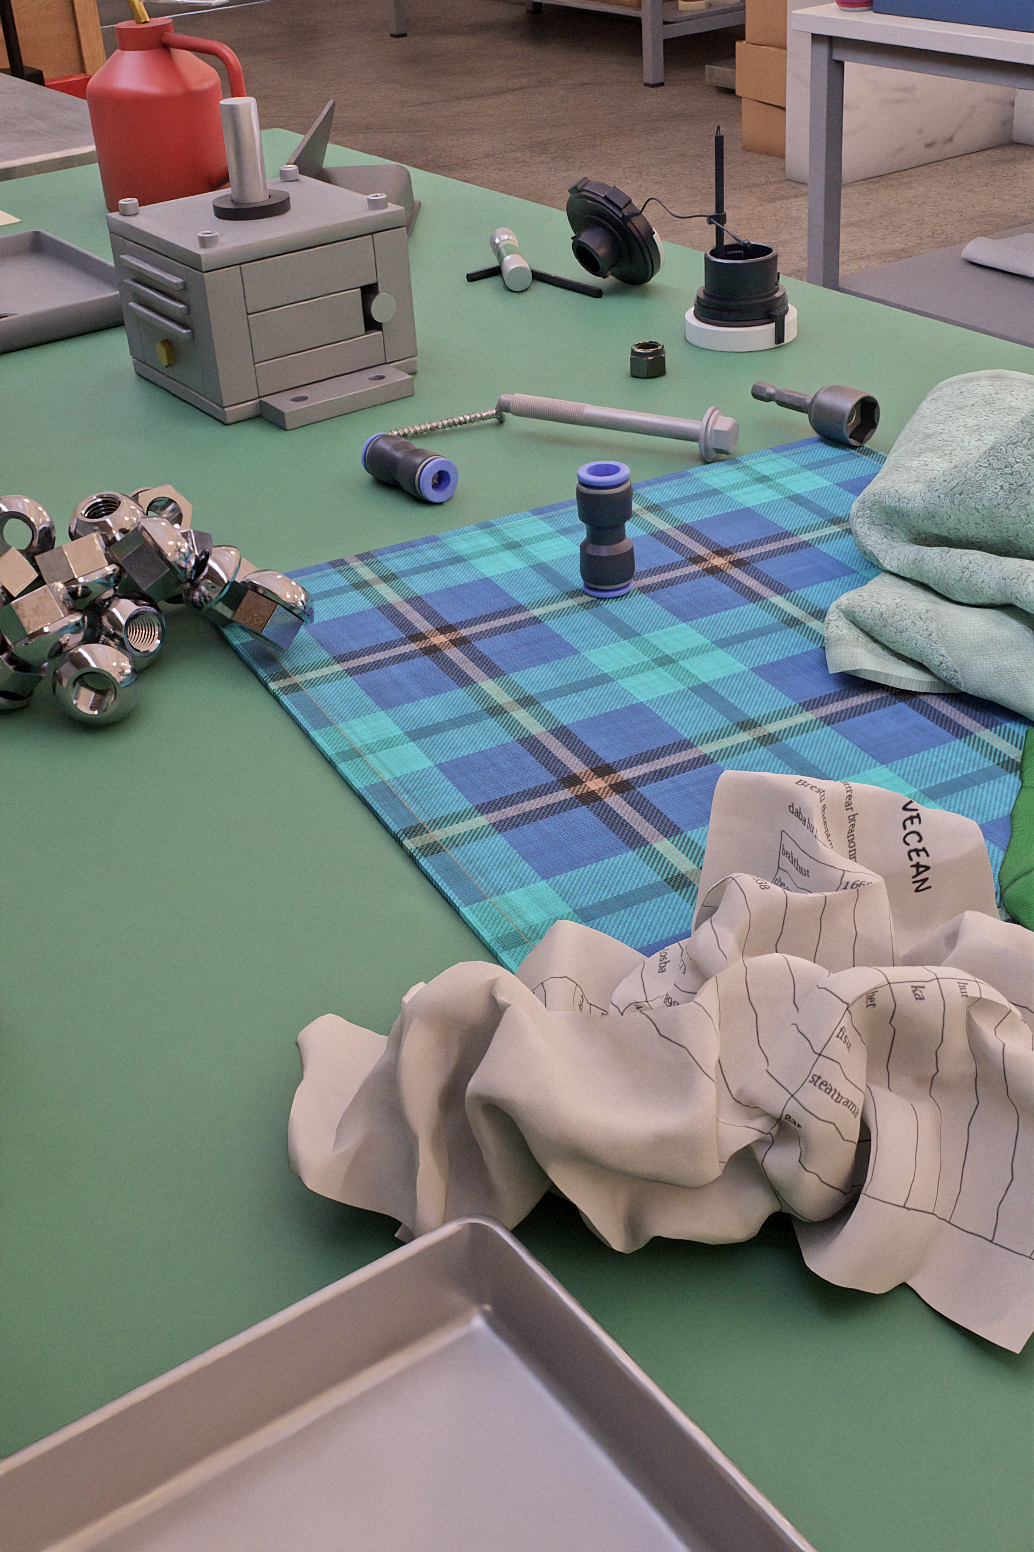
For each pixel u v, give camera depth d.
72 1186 0.358
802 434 0.682
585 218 0.842
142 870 0.455
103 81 1.007
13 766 0.504
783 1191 0.314
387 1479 0.291
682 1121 0.307
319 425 0.725
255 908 0.437
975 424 0.600
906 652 0.502
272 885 0.445
